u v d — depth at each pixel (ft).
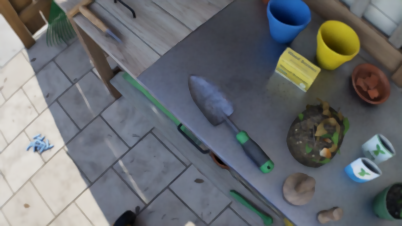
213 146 2.569
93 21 3.061
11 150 5.548
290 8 2.865
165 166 5.429
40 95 6.049
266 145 2.564
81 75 6.221
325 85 2.789
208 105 2.695
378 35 2.658
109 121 5.787
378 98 2.703
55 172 5.376
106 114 5.847
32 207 5.083
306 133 2.379
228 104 2.656
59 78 6.206
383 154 2.249
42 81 6.190
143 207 5.137
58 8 5.955
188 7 3.189
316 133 2.287
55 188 5.249
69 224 4.981
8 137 5.663
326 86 2.785
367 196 2.347
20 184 5.262
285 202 2.364
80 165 5.436
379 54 2.814
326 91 2.763
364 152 2.487
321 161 2.384
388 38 2.743
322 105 2.442
